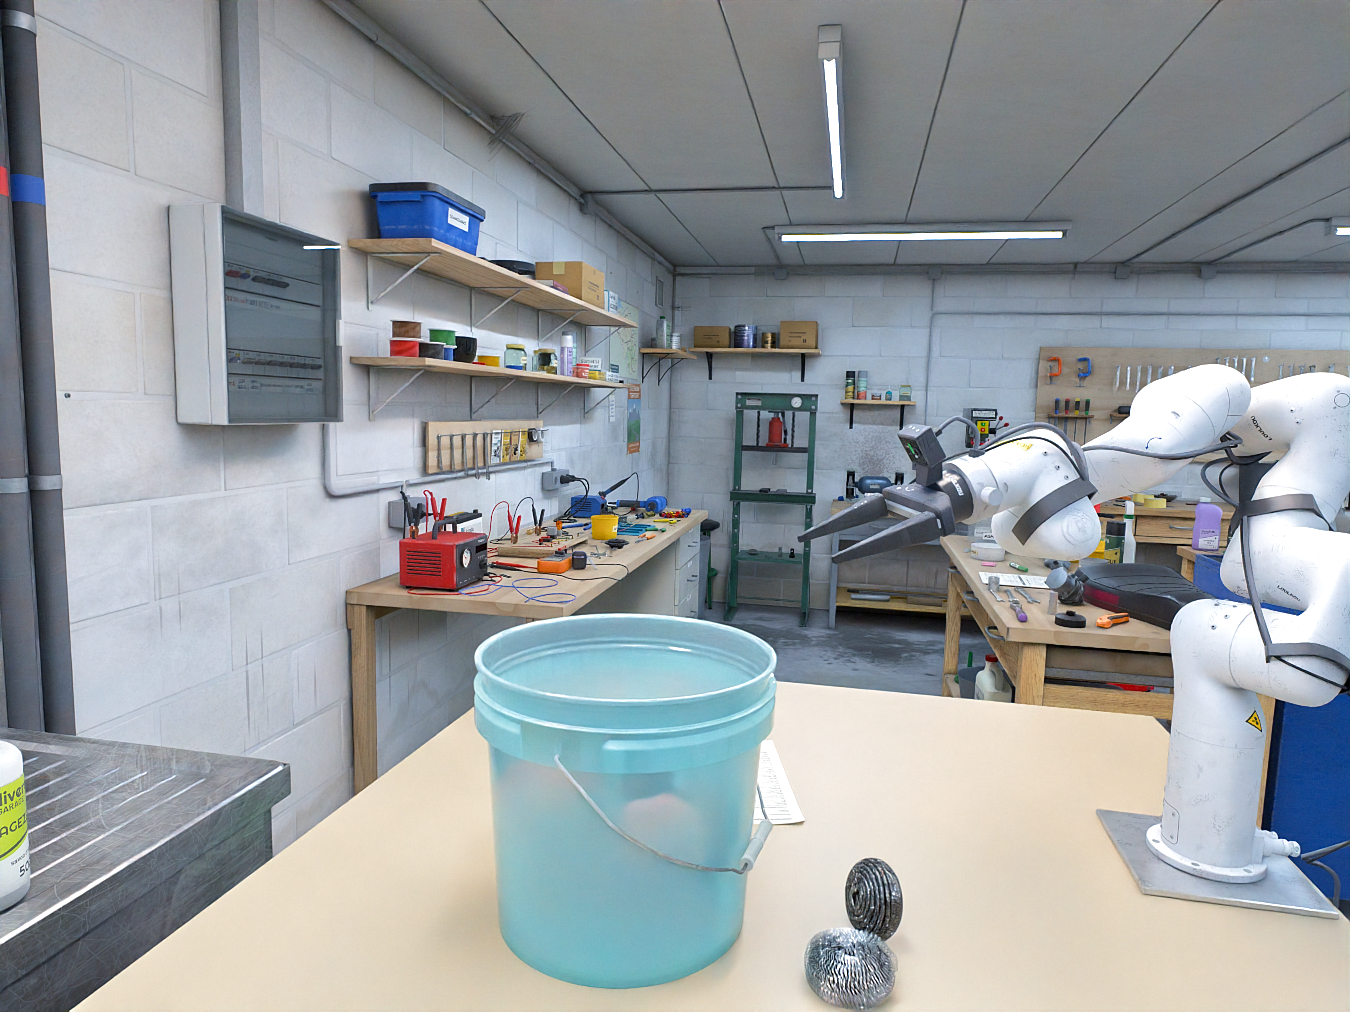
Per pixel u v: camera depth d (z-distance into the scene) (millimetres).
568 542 2935
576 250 3947
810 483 5648
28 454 1338
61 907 836
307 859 975
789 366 5923
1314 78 2465
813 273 5799
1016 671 2383
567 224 3805
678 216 4456
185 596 1709
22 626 1315
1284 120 2811
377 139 2296
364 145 2238
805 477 5984
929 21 2175
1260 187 3573
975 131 3003
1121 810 1154
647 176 3703
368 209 2271
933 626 5647
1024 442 952
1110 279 5456
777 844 1038
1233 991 792
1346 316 5215
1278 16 2097
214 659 1796
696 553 4184
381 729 2466
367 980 775
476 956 813
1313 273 5225
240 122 1735
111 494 1524
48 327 1330
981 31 2223
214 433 1764
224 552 1809
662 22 2222
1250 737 959
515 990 767
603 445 4536
